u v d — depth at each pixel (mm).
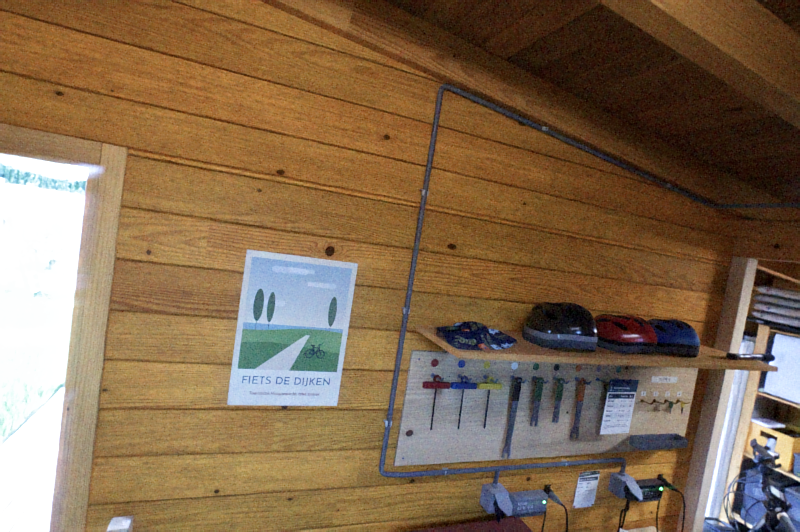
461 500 1423
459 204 1298
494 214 1345
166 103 997
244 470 1156
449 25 1150
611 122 1418
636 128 1460
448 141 1262
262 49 1057
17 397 3631
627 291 1586
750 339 3400
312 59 1102
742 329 1763
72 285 8510
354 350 1230
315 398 1204
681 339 1379
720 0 763
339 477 1257
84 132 947
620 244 1547
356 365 1238
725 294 1788
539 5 974
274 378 1157
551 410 1500
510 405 1433
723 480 3350
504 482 1480
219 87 1033
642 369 1641
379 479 1305
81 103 939
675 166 1546
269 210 1106
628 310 1598
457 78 1205
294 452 1202
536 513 1481
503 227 1362
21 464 2898
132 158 985
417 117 1220
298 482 1214
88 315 978
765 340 3226
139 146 987
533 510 1478
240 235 1088
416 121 1220
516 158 1351
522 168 1363
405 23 1135
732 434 3325
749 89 880
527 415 1464
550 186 1409
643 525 1769
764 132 1271
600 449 1609
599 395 1575
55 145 922
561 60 1176
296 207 1129
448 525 1416
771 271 2769
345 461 1259
